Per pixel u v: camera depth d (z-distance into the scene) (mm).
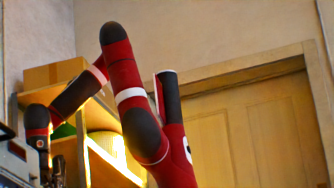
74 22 5102
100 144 4302
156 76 2783
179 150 2741
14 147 2225
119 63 2693
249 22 4689
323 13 4555
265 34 4625
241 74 4617
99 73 2886
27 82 3966
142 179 4490
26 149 2304
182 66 4721
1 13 4068
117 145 4345
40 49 4464
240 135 4606
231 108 4690
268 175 4462
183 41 4785
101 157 3944
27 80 3971
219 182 4541
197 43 4748
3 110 3831
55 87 3838
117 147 4339
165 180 2702
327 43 4457
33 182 2292
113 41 2741
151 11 4942
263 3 4708
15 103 3864
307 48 4486
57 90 3869
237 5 4760
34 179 2286
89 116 4187
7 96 3911
